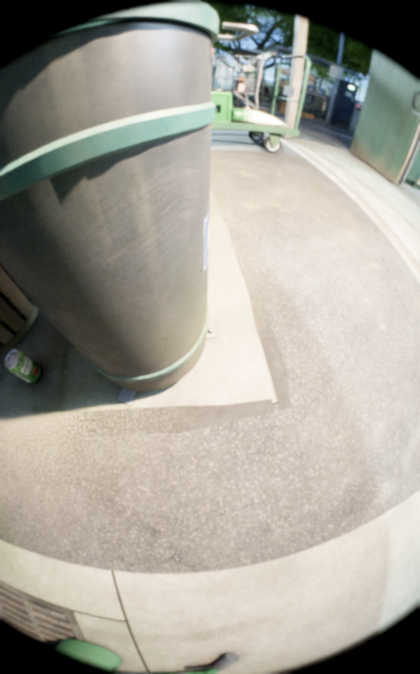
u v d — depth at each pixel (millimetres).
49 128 73
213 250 800
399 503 389
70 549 361
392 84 603
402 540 320
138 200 153
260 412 540
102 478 464
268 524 412
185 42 58
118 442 507
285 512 424
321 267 770
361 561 320
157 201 165
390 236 933
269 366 595
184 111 111
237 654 188
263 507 434
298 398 554
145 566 360
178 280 267
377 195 1204
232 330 647
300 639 197
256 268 757
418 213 1197
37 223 128
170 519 424
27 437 496
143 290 239
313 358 604
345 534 375
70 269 177
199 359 550
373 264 800
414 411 510
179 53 66
